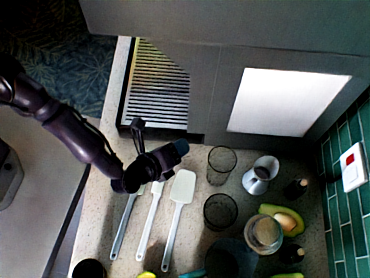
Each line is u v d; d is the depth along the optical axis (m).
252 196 0.872
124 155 0.908
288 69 0.587
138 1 0.471
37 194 0.917
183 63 0.593
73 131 0.585
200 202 0.860
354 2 0.447
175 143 0.773
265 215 0.679
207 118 0.773
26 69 2.108
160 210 0.847
